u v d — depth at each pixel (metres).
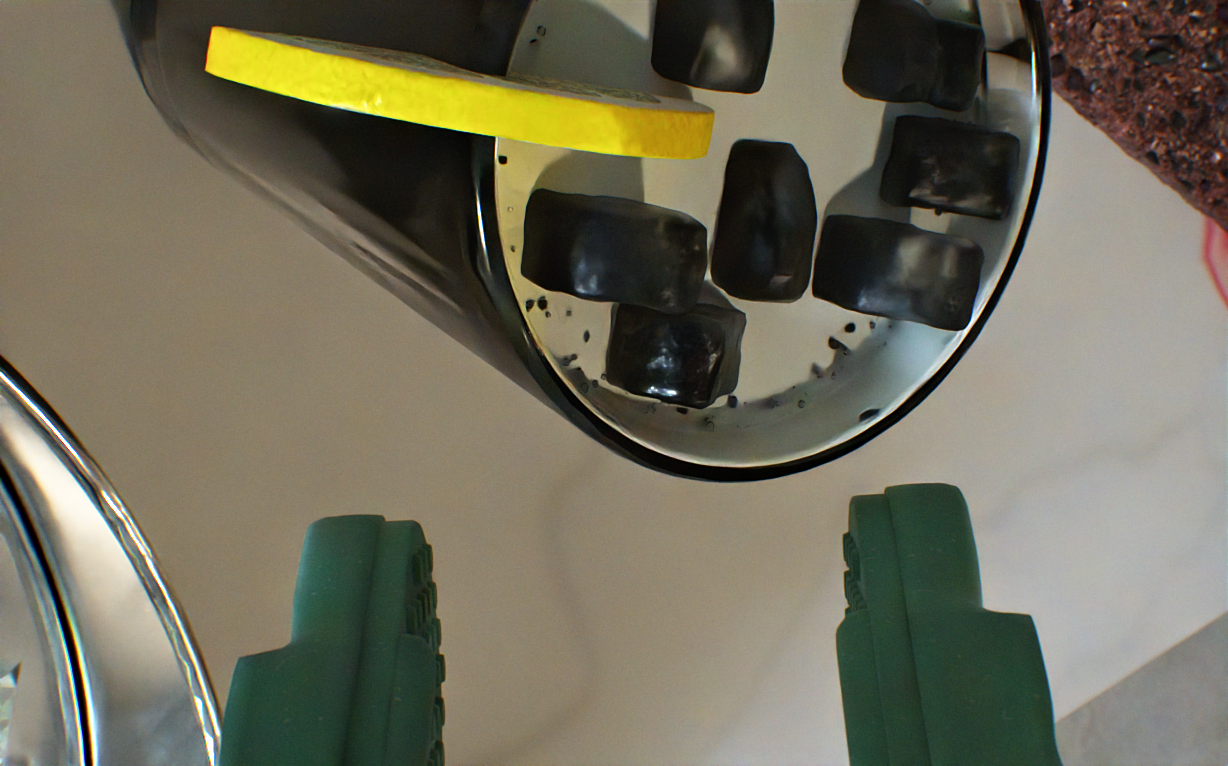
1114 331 0.586
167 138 0.463
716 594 0.546
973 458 0.573
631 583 0.534
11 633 0.454
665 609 0.540
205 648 0.489
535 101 0.308
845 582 0.262
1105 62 0.556
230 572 0.488
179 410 0.476
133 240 0.464
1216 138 0.577
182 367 0.474
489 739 0.525
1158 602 0.611
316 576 0.247
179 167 0.465
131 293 0.466
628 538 0.532
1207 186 0.577
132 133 0.460
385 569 0.248
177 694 0.410
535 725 0.530
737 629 0.551
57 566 0.444
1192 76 0.569
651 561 0.536
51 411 0.381
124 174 0.461
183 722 0.413
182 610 0.399
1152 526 0.605
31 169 0.452
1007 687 0.225
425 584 0.262
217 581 0.487
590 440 0.522
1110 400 0.590
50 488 0.414
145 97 0.459
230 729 0.228
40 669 0.459
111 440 0.470
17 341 0.457
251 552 0.489
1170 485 0.605
